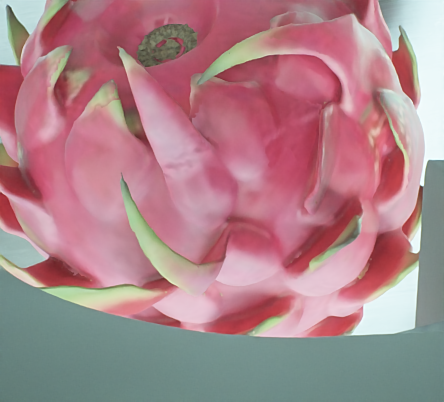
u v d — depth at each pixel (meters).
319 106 0.248
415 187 0.267
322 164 0.230
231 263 0.244
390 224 0.268
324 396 0.104
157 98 0.227
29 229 0.264
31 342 0.113
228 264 0.244
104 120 0.241
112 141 0.241
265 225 0.247
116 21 0.264
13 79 0.281
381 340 0.113
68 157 0.248
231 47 0.247
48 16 0.264
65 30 0.266
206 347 0.112
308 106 0.247
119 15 0.264
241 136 0.239
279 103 0.244
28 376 0.107
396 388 0.105
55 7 0.264
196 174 0.238
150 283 0.254
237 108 0.238
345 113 0.247
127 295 0.232
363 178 0.250
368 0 0.270
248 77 0.244
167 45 0.263
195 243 0.246
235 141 0.239
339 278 0.258
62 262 0.270
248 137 0.239
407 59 0.277
